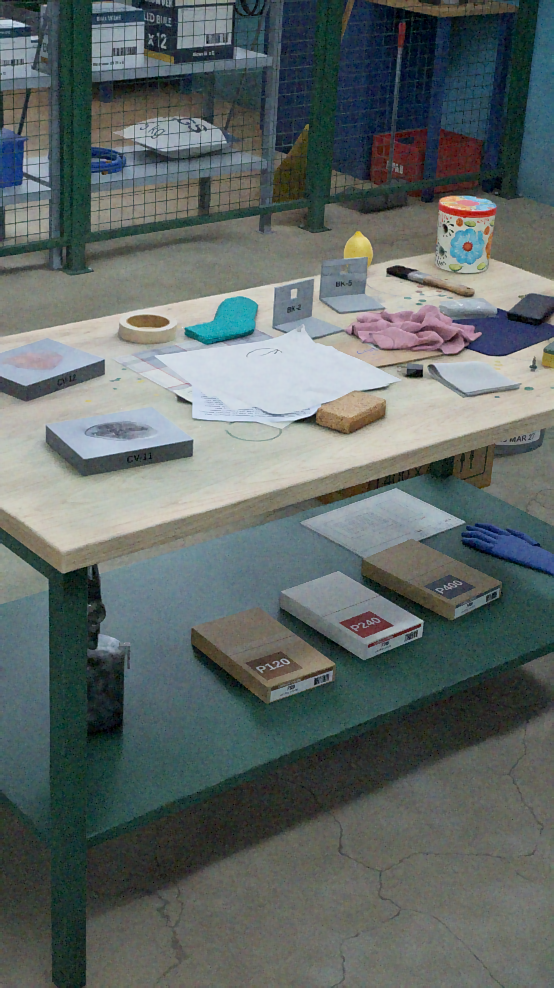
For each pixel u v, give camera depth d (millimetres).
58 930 2429
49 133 5602
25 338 2817
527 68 6882
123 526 2169
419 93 7270
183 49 5825
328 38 6122
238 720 2689
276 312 2923
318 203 6405
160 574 3143
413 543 3248
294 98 7447
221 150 6024
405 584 3102
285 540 3307
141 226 5906
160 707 2712
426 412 2603
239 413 2549
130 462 2339
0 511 2207
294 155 6522
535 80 6925
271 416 2546
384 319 3003
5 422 2471
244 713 2709
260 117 7676
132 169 5988
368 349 2849
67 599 2169
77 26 5410
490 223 3286
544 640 2989
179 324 2929
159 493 2269
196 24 5821
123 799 2471
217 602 3053
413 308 3087
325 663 2804
